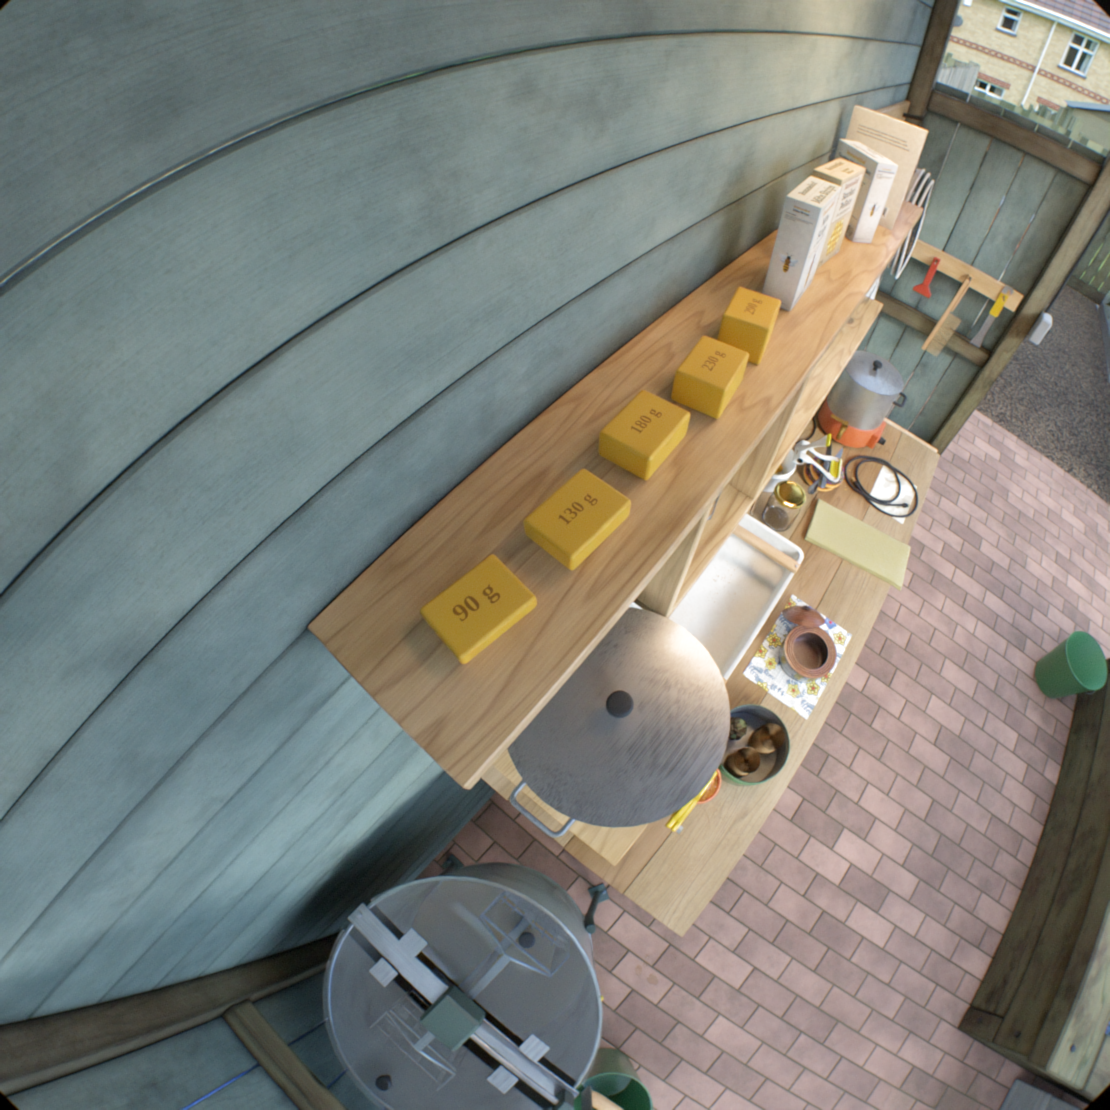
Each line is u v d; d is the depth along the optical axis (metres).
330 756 0.624
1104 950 0.843
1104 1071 0.642
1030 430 2.613
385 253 0.301
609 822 0.538
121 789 0.340
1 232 0.125
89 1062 0.350
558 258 0.439
